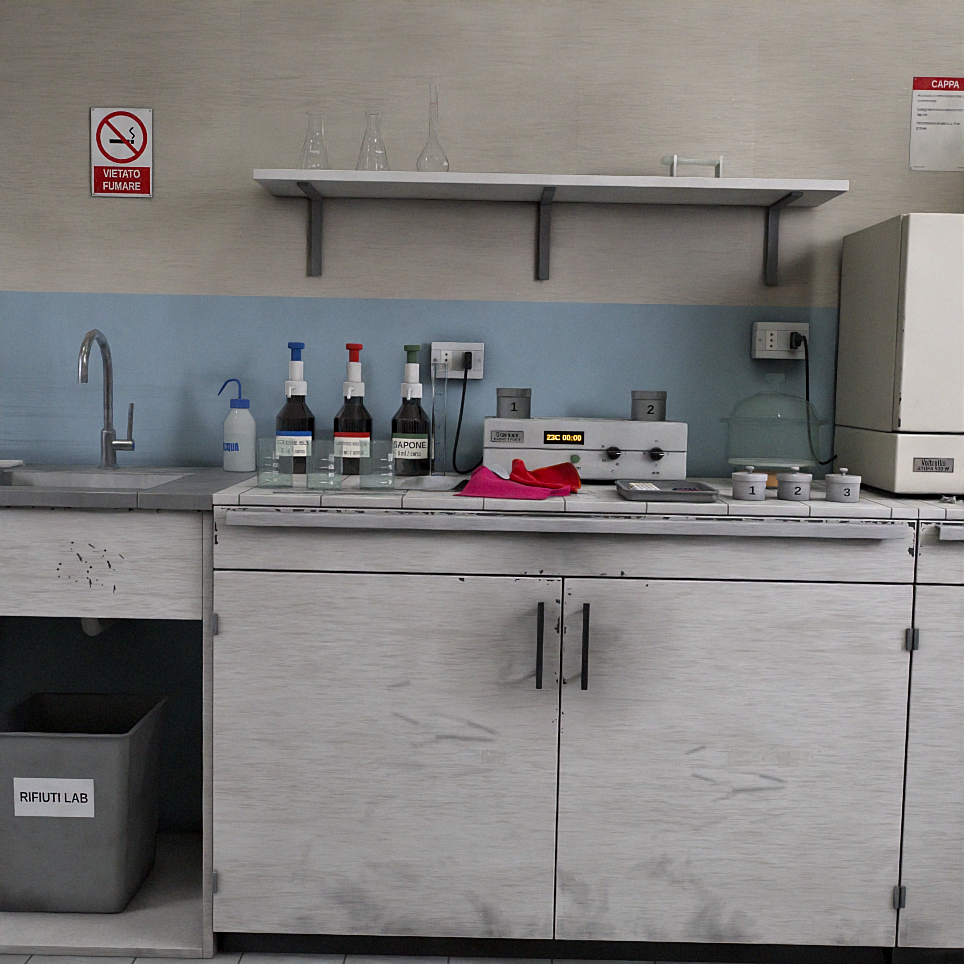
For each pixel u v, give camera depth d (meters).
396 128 2.816
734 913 2.325
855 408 2.681
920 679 2.285
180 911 2.519
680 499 2.278
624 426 2.587
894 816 2.307
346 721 2.297
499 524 2.238
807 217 2.828
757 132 2.812
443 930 2.331
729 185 2.574
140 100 2.813
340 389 2.868
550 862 2.319
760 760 2.300
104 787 2.460
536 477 2.486
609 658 2.284
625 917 2.327
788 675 2.285
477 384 2.865
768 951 2.383
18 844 2.478
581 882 2.322
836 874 2.318
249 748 2.303
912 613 2.285
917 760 2.298
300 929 2.333
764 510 2.259
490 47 2.799
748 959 2.385
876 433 2.531
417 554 2.270
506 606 2.277
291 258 2.842
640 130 2.813
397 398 2.869
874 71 2.799
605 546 2.266
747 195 2.668
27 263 2.847
